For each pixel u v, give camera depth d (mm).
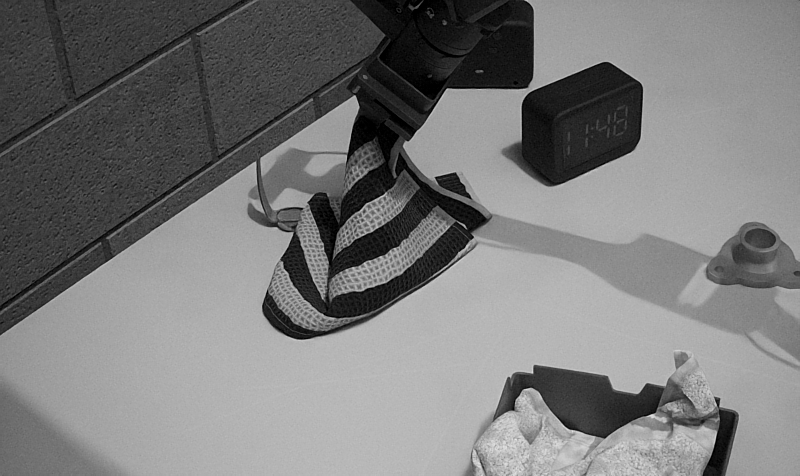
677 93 1462
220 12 1690
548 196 1332
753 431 1073
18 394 1159
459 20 1047
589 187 1339
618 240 1272
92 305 1246
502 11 1082
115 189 1664
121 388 1158
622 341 1166
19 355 1198
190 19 1653
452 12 1038
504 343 1173
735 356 1141
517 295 1221
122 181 1669
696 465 987
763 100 1443
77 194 1616
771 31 1555
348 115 1466
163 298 1248
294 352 1181
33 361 1191
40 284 1627
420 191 1273
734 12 1594
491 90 1487
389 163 1207
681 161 1364
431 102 1113
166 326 1217
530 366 1149
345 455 1083
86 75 1553
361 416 1116
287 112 1879
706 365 1135
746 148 1375
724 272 1215
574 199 1326
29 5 1446
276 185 1374
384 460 1077
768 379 1117
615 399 1039
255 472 1075
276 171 1393
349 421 1113
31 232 1579
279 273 1236
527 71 1467
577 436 1065
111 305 1245
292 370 1164
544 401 1062
